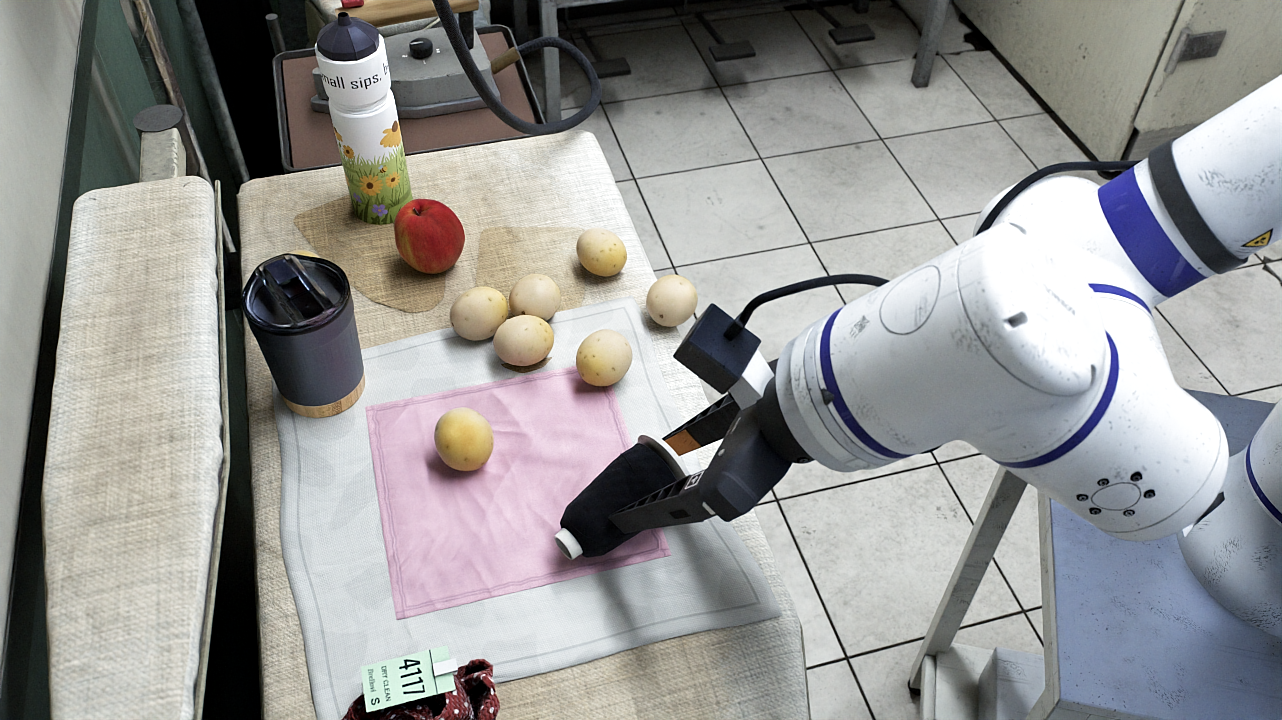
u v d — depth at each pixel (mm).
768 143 2755
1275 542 955
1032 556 1935
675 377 977
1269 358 2277
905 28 3144
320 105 1265
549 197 1146
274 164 2404
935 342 570
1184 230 657
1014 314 540
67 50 1101
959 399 577
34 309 855
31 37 988
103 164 1155
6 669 672
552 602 819
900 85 2944
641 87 2914
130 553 644
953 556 1932
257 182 1154
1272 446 939
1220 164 643
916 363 581
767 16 3175
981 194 2631
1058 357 548
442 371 975
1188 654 976
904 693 1754
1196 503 637
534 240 1098
